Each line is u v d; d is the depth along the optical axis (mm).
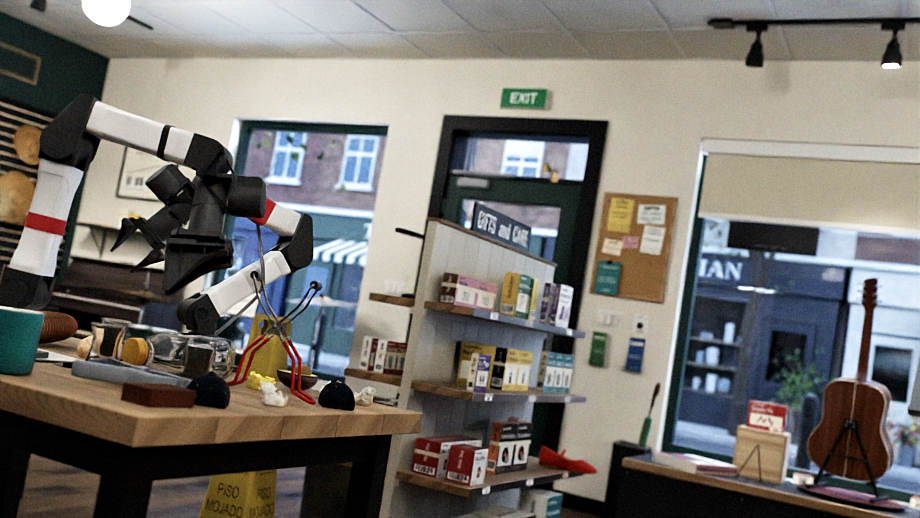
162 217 1927
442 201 6359
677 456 4833
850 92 5246
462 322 3379
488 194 6224
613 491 5307
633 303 5646
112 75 8125
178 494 4275
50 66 7649
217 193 1562
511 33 5769
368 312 6523
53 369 1516
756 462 4873
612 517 5288
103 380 1388
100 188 7980
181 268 1501
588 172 5885
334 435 1540
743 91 5529
